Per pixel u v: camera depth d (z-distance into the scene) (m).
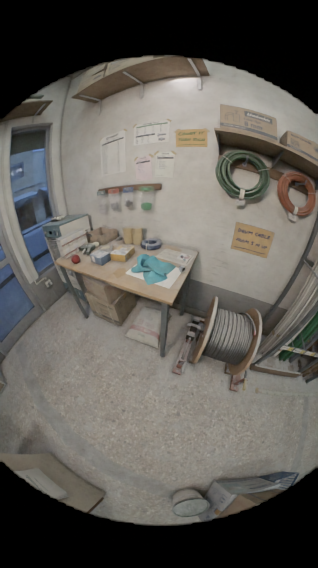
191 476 0.347
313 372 0.711
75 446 0.462
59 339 1.222
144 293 0.686
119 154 0.759
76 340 1.246
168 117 0.451
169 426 0.721
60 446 0.407
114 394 0.899
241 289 1.120
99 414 0.746
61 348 1.148
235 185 0.596
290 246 0.702
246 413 0.725
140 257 0.819
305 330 0.773
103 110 0.421
